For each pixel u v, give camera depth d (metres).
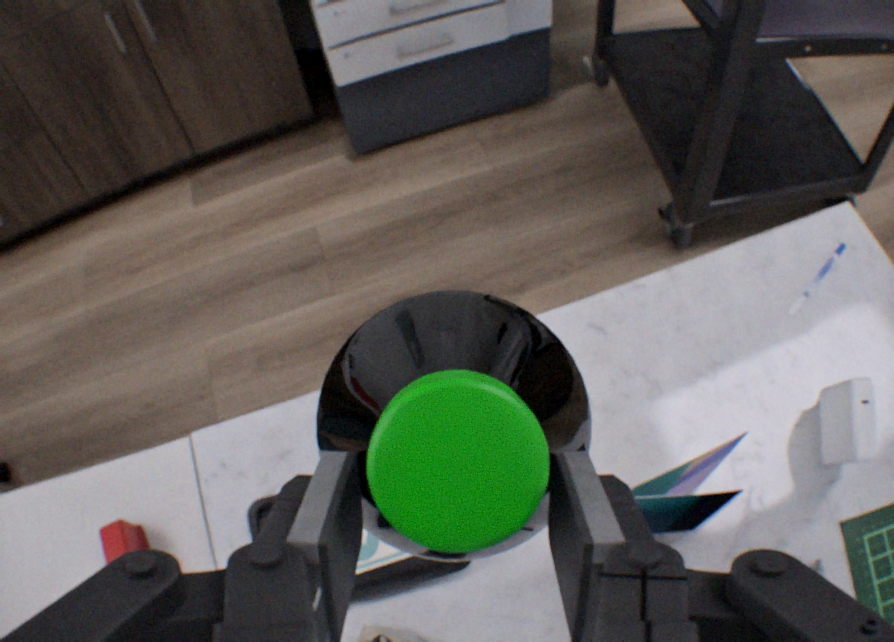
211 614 0.082
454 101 1.788
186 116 1.673
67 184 1.675
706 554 0.560
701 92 1.640
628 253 1.624
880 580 0.514
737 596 0.082
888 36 1.041
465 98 1.792
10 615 0.553
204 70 1.579
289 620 0.070
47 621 0.067
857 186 1.466
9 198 1.611
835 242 0.726
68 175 1.652
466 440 0.103
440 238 1.691
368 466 0.104
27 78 1.351
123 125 1.607
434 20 1.511
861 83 1.924
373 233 1.716
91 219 1.850
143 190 1.887
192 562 0.590
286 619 0.076
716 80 1.122
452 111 1.816
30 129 1.473
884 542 0.533
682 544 0.568
